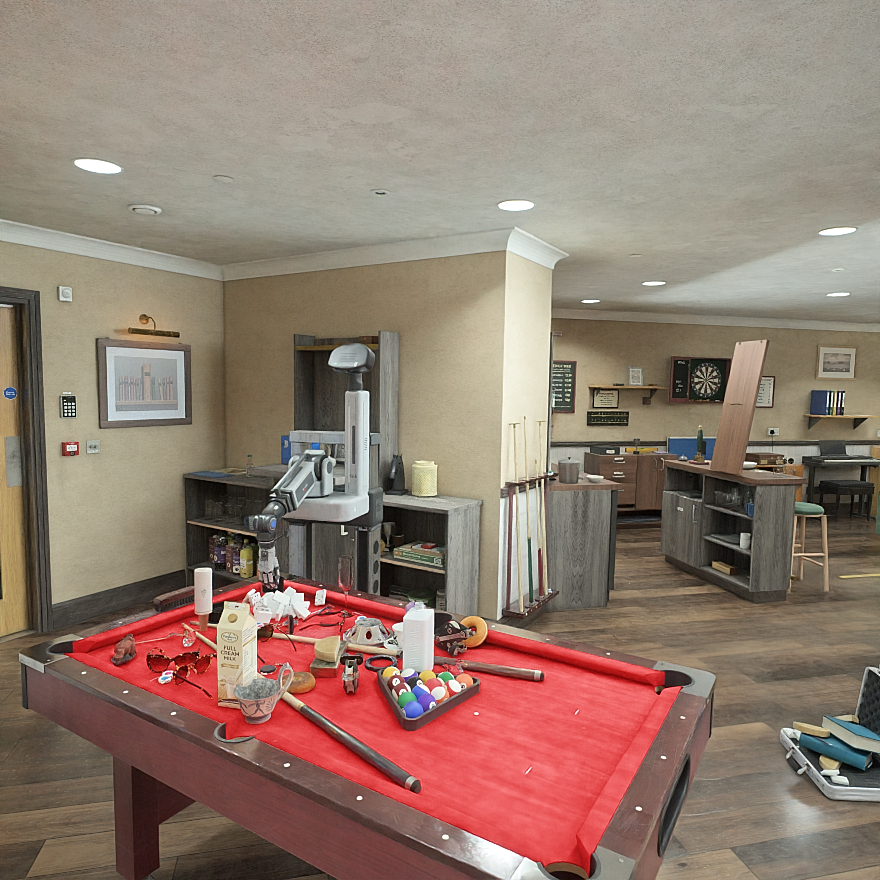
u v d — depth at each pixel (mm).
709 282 5293
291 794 1279
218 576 4758
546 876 1031
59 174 2803
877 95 1932
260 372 4875
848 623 4414
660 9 1515
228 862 2115
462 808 1255
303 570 3057
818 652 3911
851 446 8344
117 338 4327
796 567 5808
